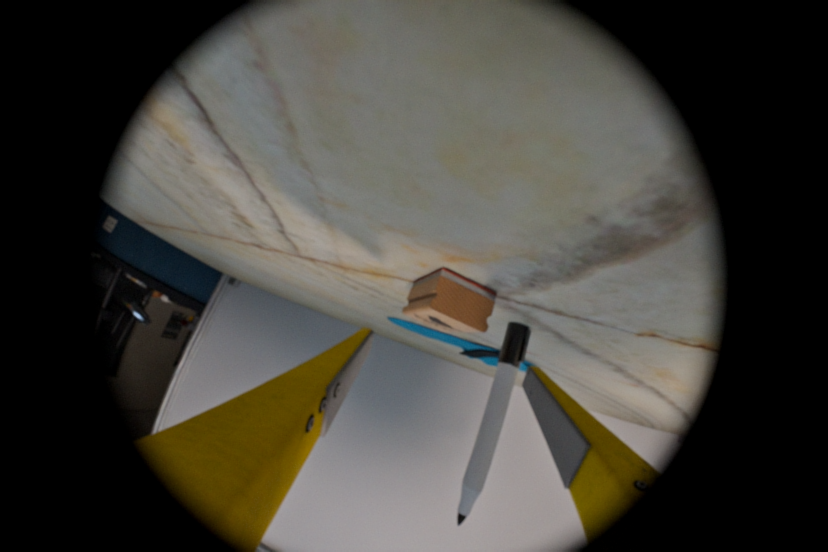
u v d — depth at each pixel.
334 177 0.112
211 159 0.134
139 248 1.217
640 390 0.279
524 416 0.775
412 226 0.127
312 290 0.458
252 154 0.116
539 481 0.716
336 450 0.762
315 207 0.146
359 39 0.055
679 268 0.082
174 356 3.899
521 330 0.204
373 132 0.081
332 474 0.742
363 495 0.722
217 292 0.900
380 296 0.301
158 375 3.666
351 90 0.069
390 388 0.813
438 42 0.050
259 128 0.097
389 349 0.848
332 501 0.718
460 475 0.732
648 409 0.392
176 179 0.182
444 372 0.822
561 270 0.114
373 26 0.051
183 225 0.349
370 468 0.745
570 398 0.079
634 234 0.078
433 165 0.085
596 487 0.050
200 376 0.835
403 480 0.733
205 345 0.867
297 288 0.509
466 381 0.812
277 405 0.050
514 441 0.755
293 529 0.692
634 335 0.147
